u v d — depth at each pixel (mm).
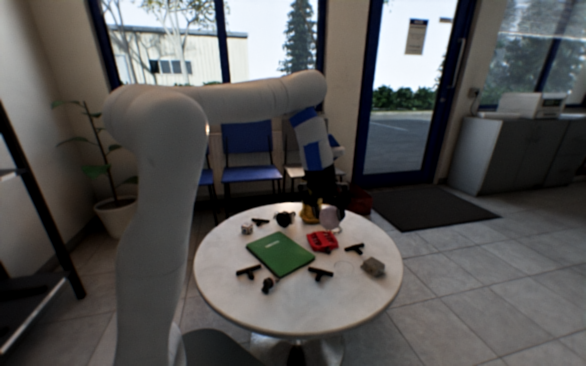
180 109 260
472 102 2616
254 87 387
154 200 284
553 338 1100
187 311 1224
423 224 2034
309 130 515
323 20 2011
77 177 1813
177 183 293
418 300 1297
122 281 325
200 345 757
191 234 1882
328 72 2121
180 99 260
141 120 245
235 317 598
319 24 2015
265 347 1037
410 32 2251
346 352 1036
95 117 1739
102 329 1129
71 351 1034
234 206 2344
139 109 246
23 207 1334
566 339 1096
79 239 1754
